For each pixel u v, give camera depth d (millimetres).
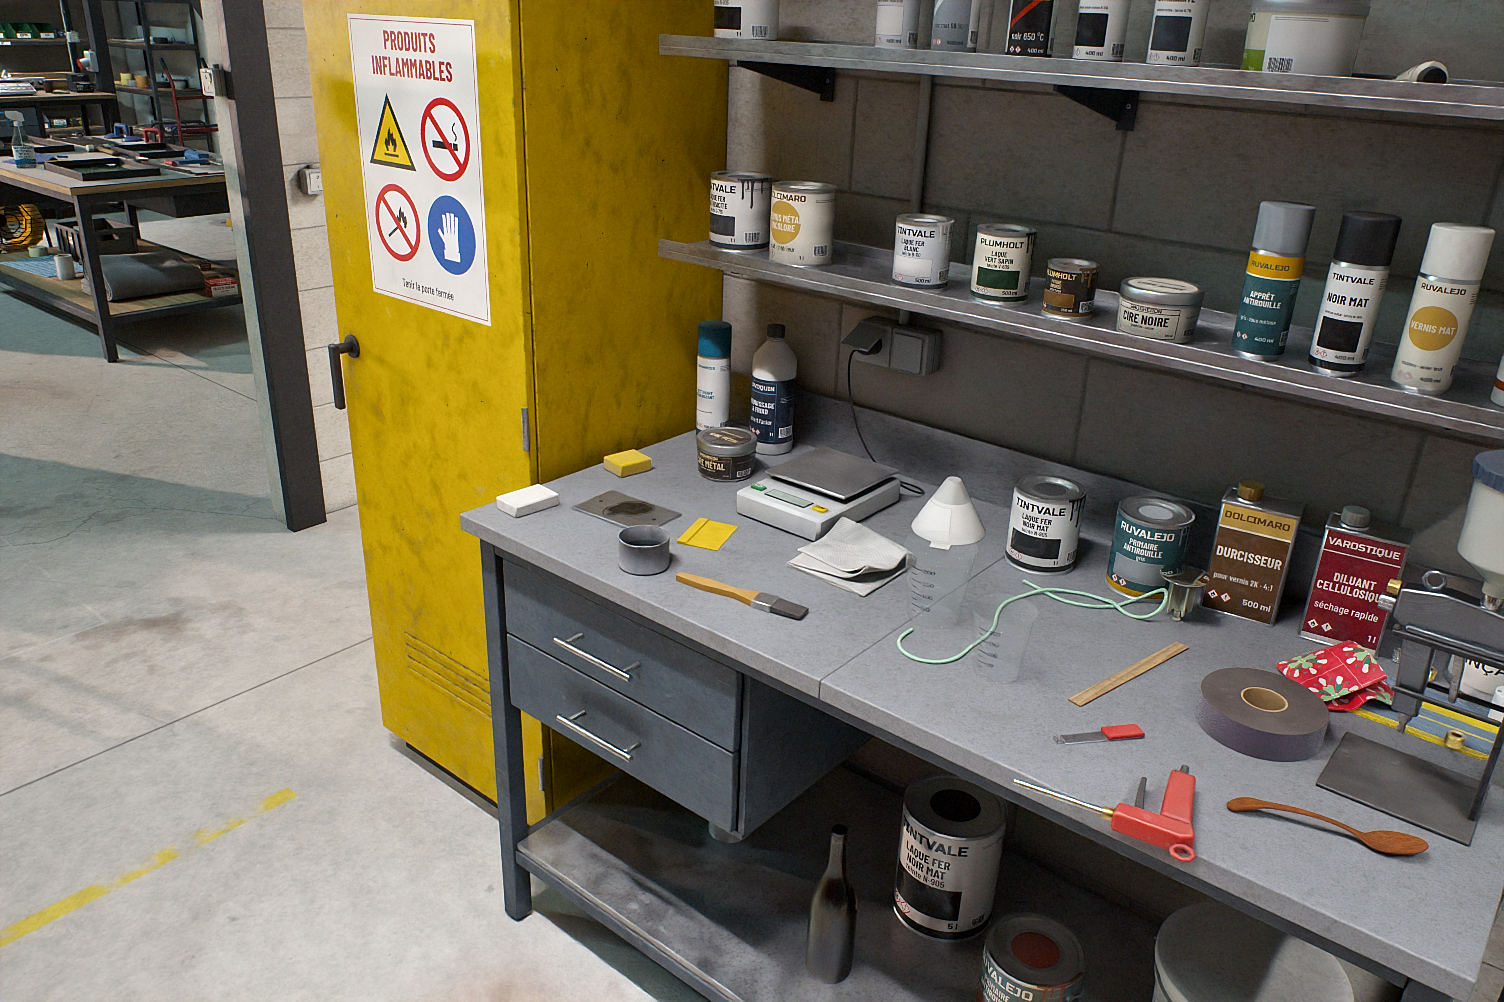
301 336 3671
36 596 3387
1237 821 1240
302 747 2760
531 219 1879
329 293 3767
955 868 1924
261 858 2400
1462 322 1335
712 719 1688
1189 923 1697
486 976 2134
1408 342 1370
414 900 2307
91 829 2460
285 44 3417
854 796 2356
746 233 1996
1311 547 1692
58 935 2181
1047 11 1563
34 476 4211
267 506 4045
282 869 2373
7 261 6449
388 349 2221
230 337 5995
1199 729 1401
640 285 2123
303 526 3877
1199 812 1252
